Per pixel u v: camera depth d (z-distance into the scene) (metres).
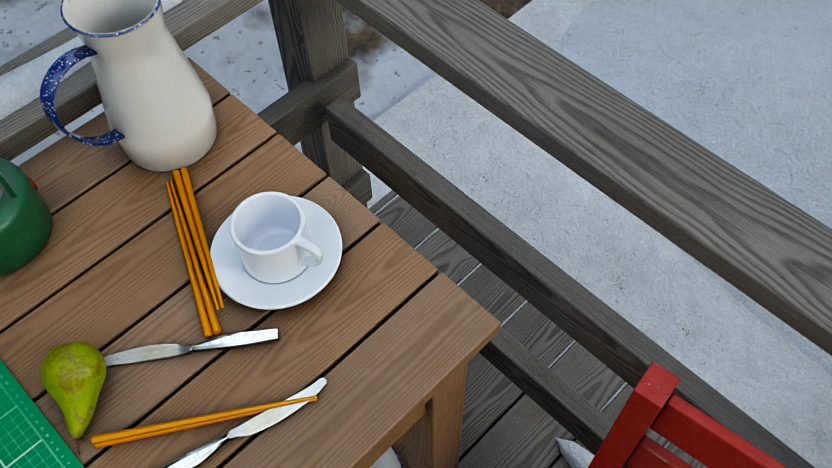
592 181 0.956
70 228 0.948
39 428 0.816
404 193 1.341
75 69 1.027
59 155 1.006
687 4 2.261
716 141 1.967
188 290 0.901
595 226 1.984
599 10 2.363
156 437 0.811
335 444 0.804
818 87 1.956
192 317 0.882
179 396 0.834
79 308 0.891
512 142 2.129
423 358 0.852
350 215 0.951
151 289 0.902
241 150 1.006
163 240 0.937
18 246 0.892
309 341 0.865
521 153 2.109
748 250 0.869
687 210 0.898
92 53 0.836
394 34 1.080
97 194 0.973
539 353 1.802
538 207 2.017
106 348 0.865
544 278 1.175
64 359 0.797
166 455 0.801
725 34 2.134
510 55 1.030
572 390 1.429
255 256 0.840
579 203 2.021
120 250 0.930
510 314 1.857
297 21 1.277
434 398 0.934
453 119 2.176
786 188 1.874
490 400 1.745
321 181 0.987
